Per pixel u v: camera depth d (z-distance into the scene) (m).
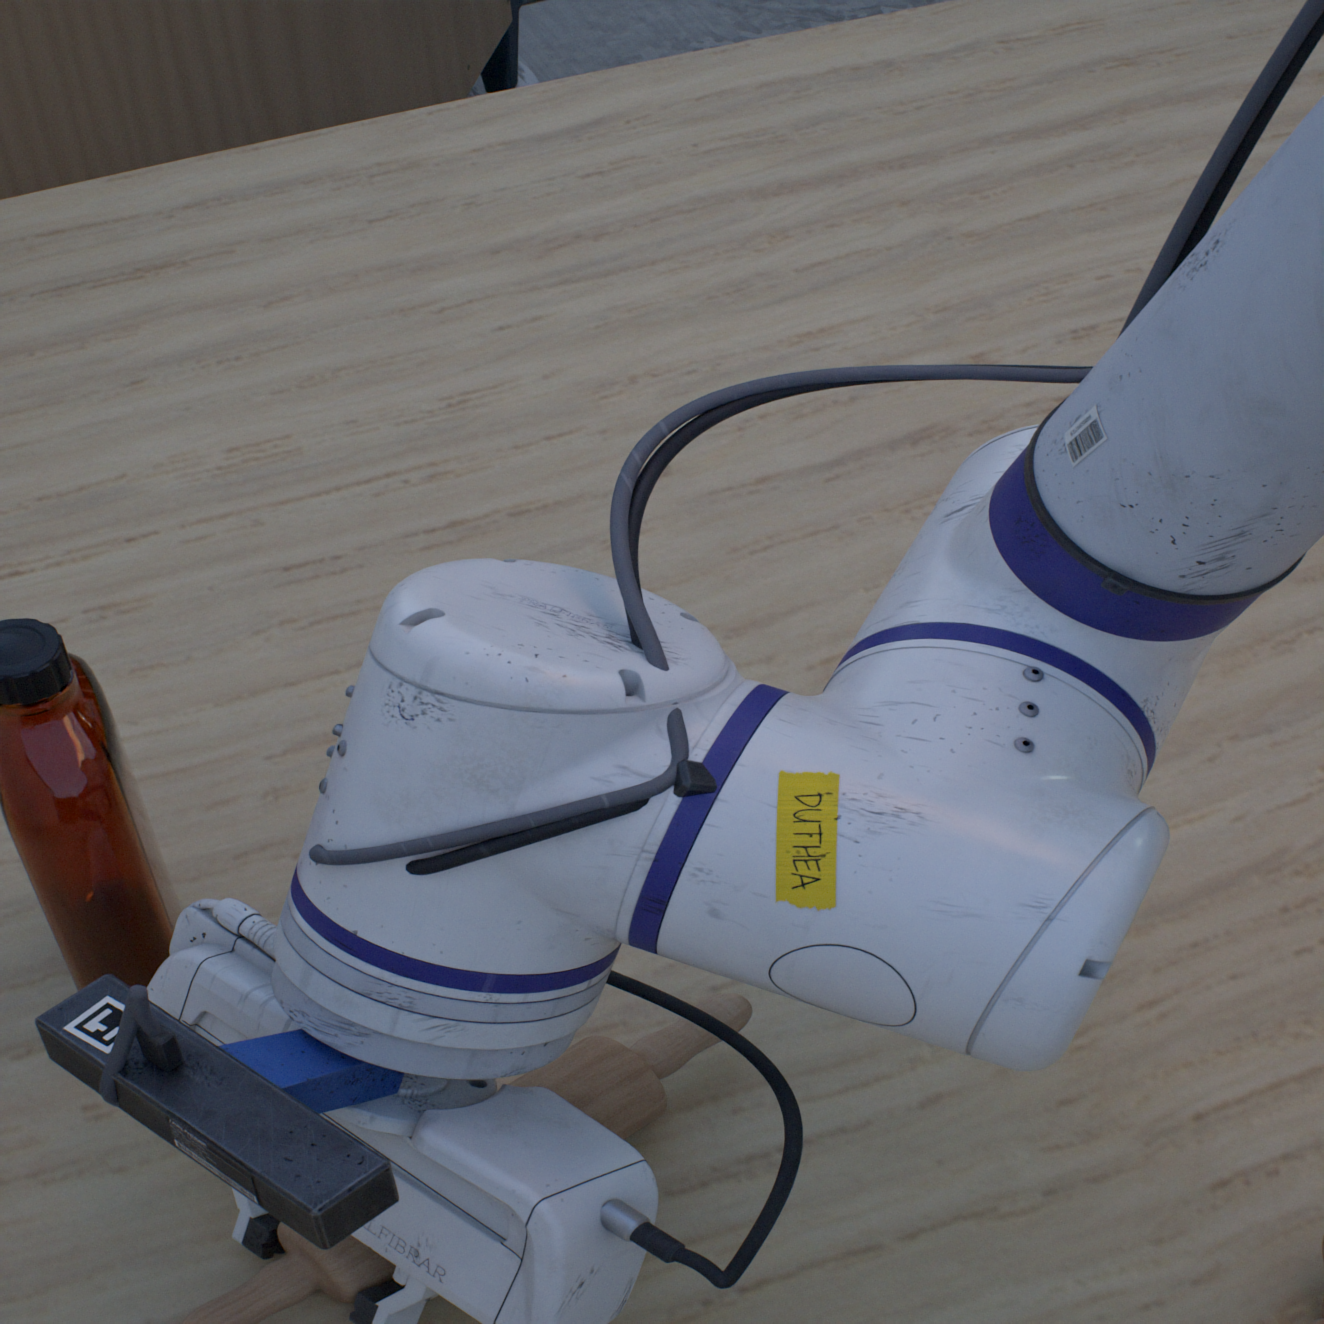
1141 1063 1.083
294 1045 0.929
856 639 0.940
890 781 0.858
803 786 0.855
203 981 0.996
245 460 1.356
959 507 0.963
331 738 1.224
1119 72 1.558
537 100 1.562
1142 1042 1.090
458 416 1.372
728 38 2.896
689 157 1.516
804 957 0.858
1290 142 0.768
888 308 1.416
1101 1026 1.096
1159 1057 1.084
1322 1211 1.030
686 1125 1.073
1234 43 1.575
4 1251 1.043
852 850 0.847
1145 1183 1.043
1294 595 1.259
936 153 1.509
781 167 1.506
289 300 1.443
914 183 1.491
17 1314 1.023
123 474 1.354
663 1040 1.067
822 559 1.289
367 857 0.880
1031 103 1.540
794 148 1.518
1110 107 1.534
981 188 1.485
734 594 1.276
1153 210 1.466
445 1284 0.954
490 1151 0.927
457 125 1.548
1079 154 1.504
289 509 1.330
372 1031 0.912
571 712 0.851
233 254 1.474
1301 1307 1.001
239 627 1.275
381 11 2.398
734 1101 1.080
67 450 1.368
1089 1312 1.005
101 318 1.441
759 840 0.851
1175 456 0.830
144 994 0.877
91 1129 1.082
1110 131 1.518
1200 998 1.103
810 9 2.930
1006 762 0.870
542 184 1.505
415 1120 0.948
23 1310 1.025
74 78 1.861
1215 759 1.192
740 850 0.852
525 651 0.856
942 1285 1.016
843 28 1.601
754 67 1.576
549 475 1.338
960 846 0.846
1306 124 0.760
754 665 1.244
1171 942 1.124
